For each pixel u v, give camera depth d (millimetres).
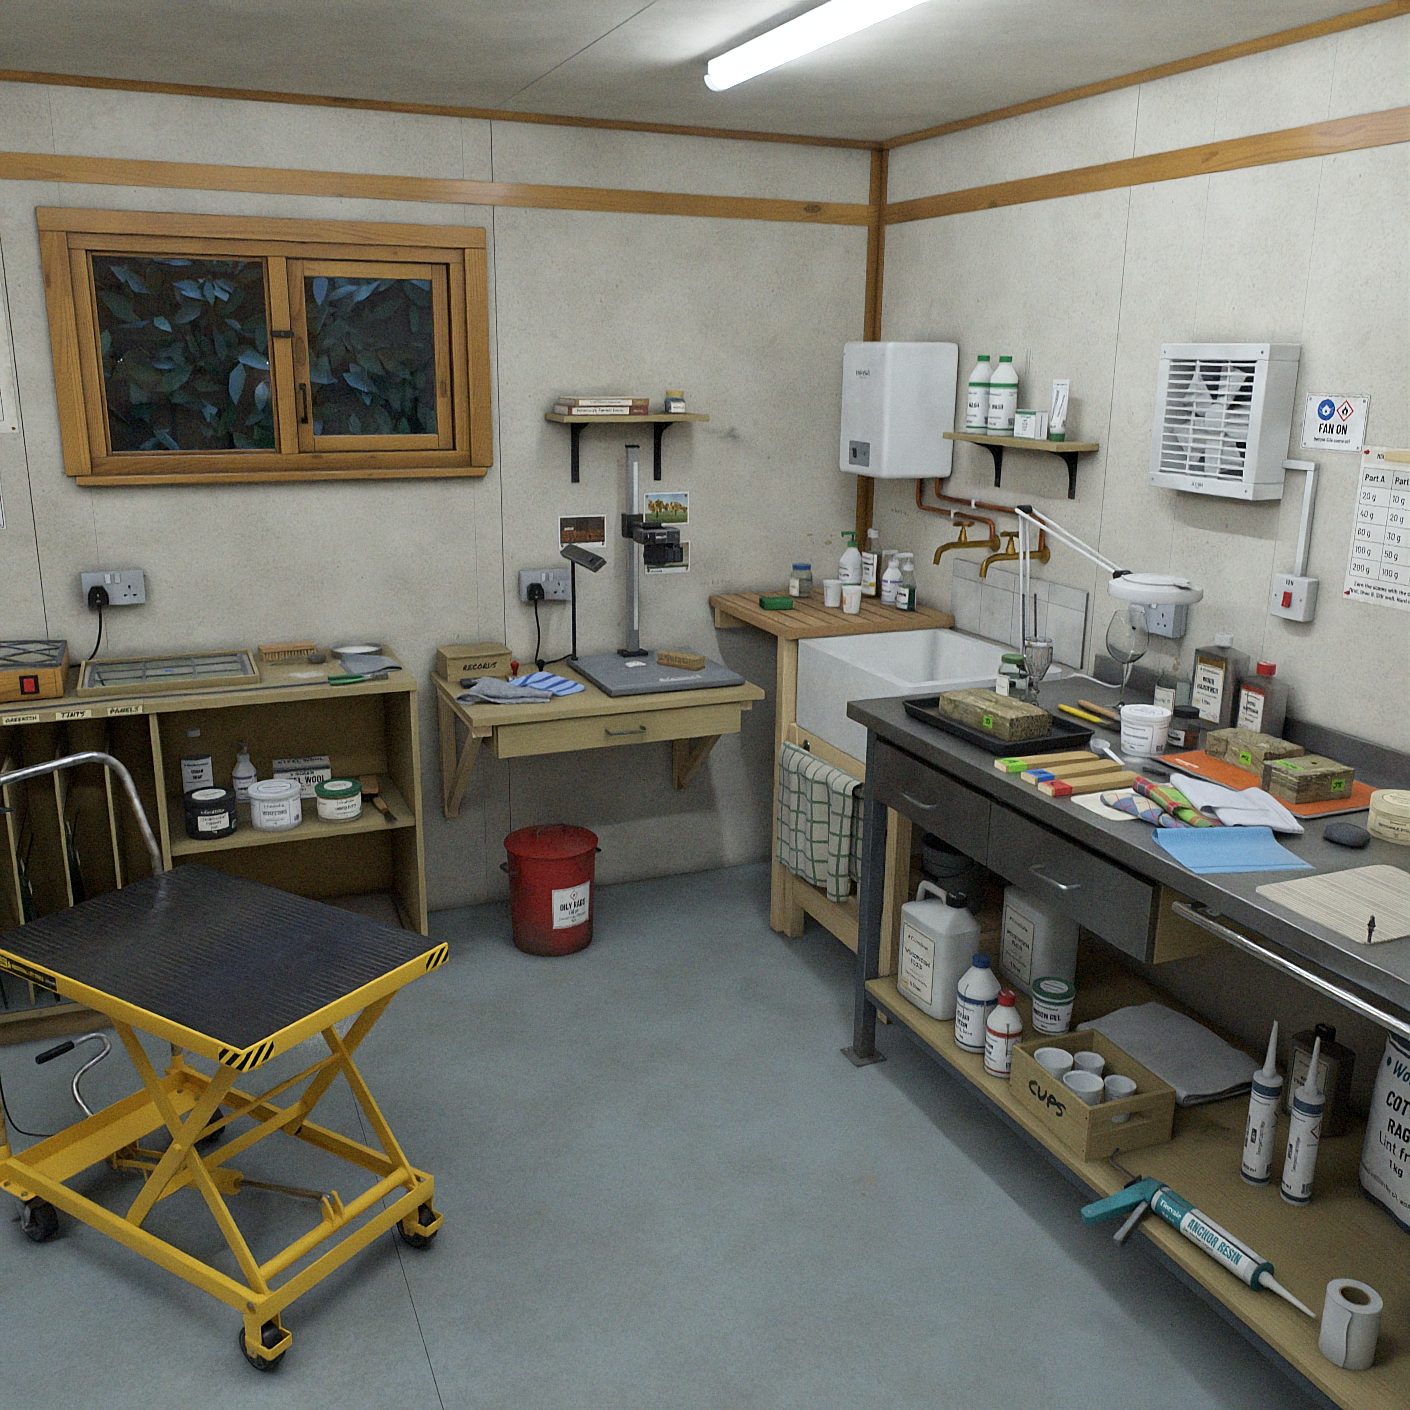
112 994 2153
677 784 4187
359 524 3644
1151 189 2957
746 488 4078
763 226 3895
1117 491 3150
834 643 3679
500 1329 2299
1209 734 2587
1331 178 2515
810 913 3722
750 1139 2863
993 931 3468
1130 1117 2567
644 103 3385
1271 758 2458
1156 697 2913
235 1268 2443
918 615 3819
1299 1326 2026
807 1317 2336
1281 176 2623
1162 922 2175
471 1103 2987
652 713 3539
